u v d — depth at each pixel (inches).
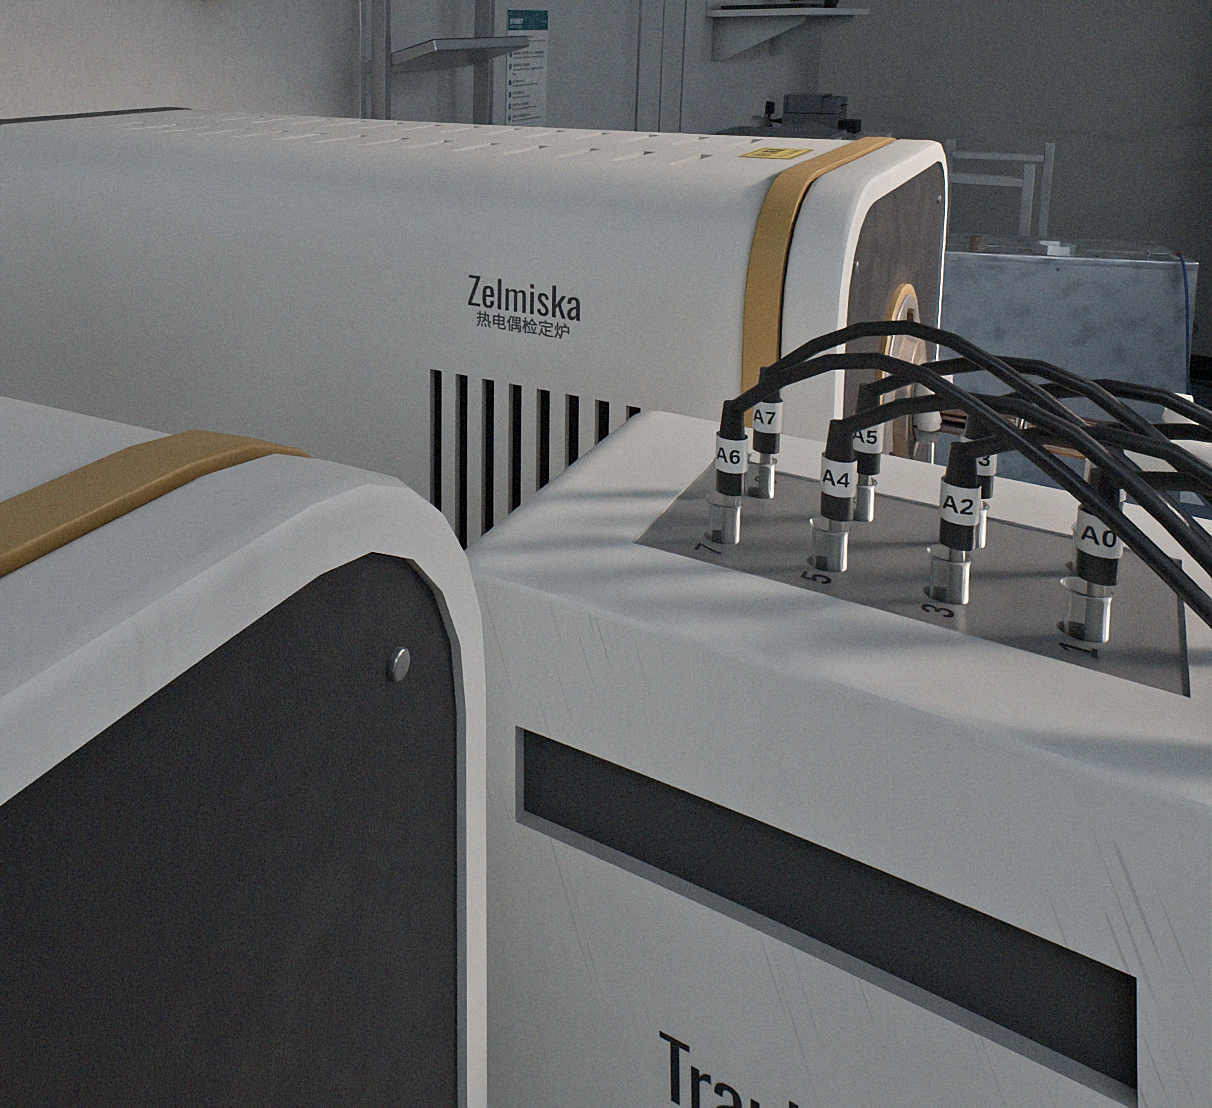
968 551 15.30
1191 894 10.95
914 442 27.49
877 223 24.43
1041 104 181.70
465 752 9.65
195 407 30.64
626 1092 14.19
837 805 12.42
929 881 12.06
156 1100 6.83
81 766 6.07
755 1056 13.29
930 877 12.05
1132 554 15.43
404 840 9.03
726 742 12.95
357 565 8.15
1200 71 171.96
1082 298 97.82
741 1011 13.30
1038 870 11.54
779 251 22.30
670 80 135.20
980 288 99.49
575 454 25.15
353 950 8.51
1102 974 11.63
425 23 87.03
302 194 28.51
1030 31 181.27
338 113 78.18
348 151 29.52
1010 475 101.13
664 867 13.82
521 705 14.27
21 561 6.88
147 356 31.33
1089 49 177.92
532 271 24.91
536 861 14.44
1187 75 172.72
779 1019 13.09
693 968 13.53
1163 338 96.92
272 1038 7.74
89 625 6.09
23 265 33.45
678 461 17.93
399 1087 9.23
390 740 8.73
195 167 30.72
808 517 16.14
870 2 191.81
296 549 7.37
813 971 12.81
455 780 9.69
